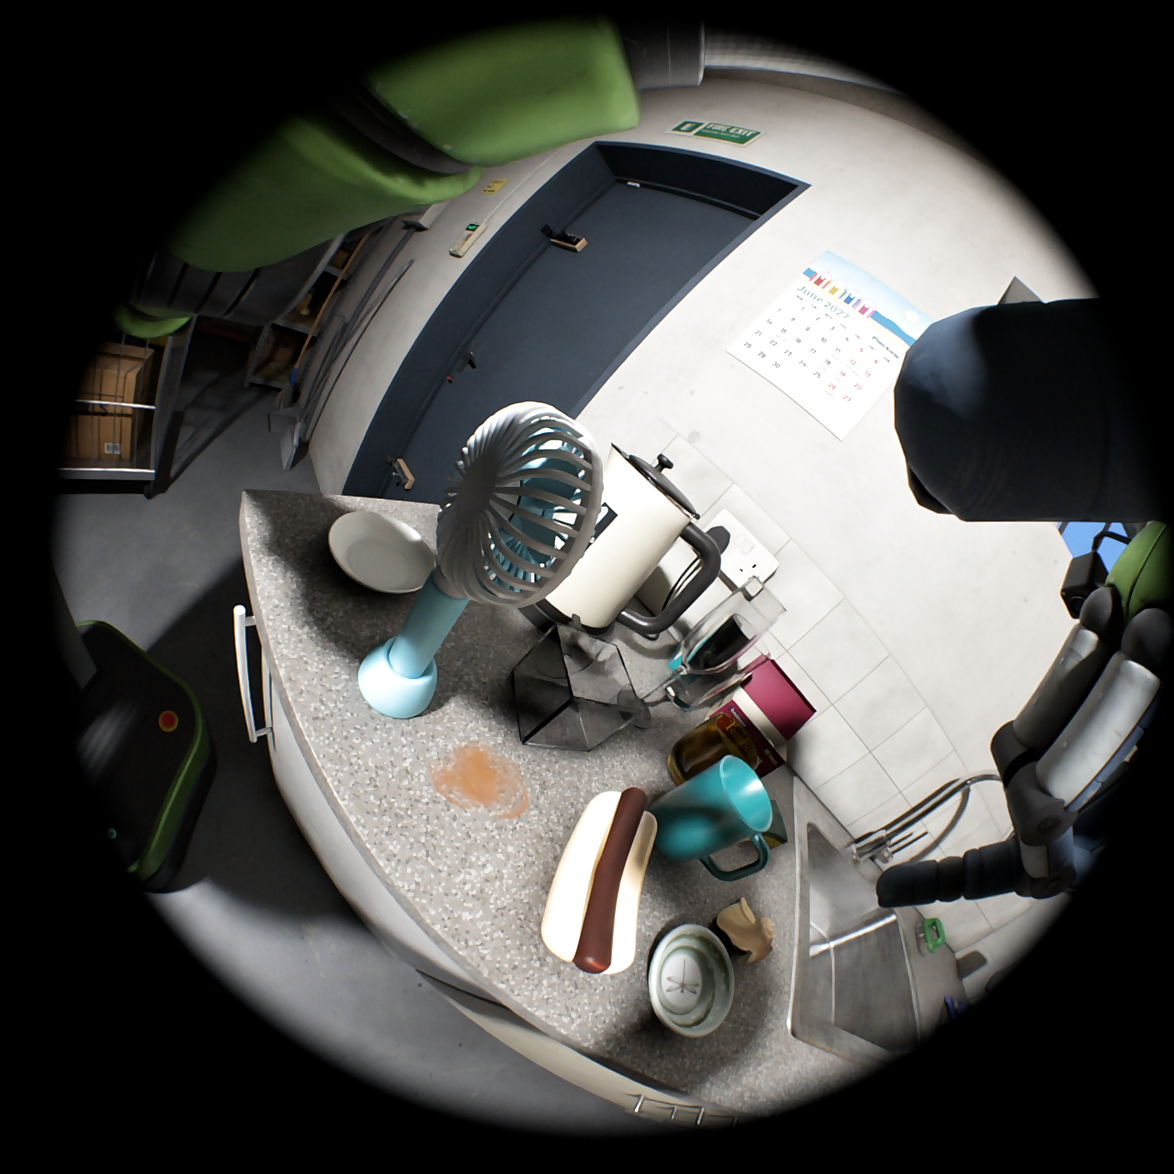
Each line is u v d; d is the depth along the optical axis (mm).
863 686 525
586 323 934
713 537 579
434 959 226
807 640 570
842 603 539
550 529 136
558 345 981
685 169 602
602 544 370
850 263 440
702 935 175
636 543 371
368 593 253
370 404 1140
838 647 545
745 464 602
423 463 1282
